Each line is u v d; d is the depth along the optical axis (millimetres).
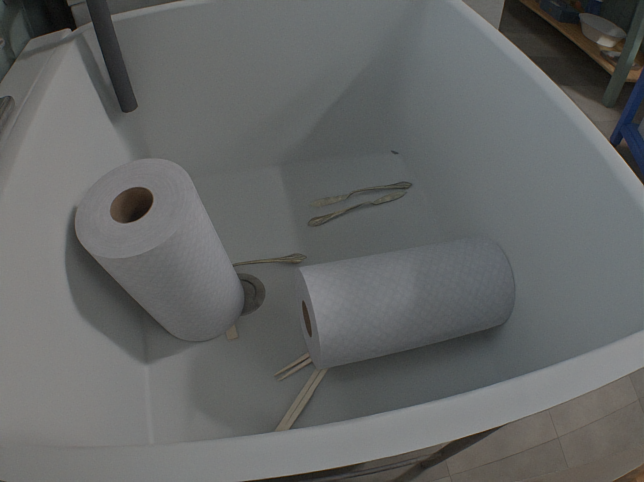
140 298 448
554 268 399
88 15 525
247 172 755
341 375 529
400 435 190
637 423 895
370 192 720
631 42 1490
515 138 437
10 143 340
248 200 714
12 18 452
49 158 388
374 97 686
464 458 906
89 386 373
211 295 486
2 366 249
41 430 266
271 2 532
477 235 555
